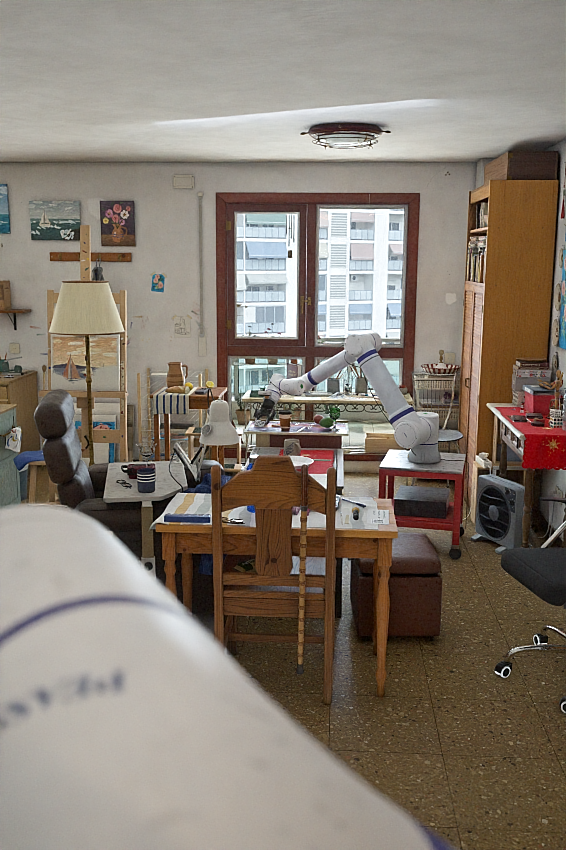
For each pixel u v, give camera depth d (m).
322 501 3.200
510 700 3.413
